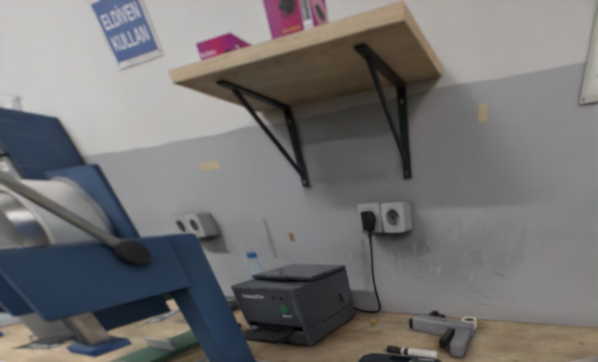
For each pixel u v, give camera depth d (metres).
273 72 0.517
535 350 0.641
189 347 0.728
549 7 0.478
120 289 0.371
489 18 0.507
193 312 0.492
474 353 0.641
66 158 0.954
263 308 0.681
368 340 0.731
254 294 0.664
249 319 0.720
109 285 0.360
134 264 0.381
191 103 0.762
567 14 0.476
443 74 0.567
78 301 0.336
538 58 0.514
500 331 0.744
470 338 0.703
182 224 0.962
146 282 0.396
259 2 0.598
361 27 0.410
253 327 0.733
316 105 0.669
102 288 0.354
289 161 0.719
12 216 0.362
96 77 0.809
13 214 0.362
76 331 0.365
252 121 0.737
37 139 0.893
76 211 0.401
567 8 0.473
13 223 0.364
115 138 0.901
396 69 0.530
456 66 0.555
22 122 0.863
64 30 0.764
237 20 0.628
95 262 0.346
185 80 0.531
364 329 0.800
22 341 0.839
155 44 0.708
